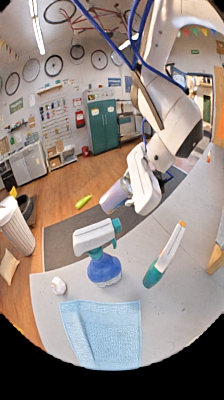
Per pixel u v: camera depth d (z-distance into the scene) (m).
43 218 1.531
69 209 1.724
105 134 3.338
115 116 3.314
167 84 0.141
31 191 2.192
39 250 1.028
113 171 2.586
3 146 1.996
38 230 1.310
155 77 0.148
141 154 0.329
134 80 0.174
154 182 0.259
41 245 1.103
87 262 0.318
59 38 1.869
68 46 2.226
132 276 0.263
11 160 1.988
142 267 0.282
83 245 0.142
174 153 0.164
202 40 1.013
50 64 2.179
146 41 0.105
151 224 0.422
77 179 2.479
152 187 0.235
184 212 0.418
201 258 0.211
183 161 2.499
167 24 0.063
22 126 2.298
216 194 0.410
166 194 1.713
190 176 0.621
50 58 2.099
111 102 3.100
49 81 2.366
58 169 3.024
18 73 1.655
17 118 2.122
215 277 0.106
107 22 1.751
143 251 0.332
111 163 2.923
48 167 2.836
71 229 1.387
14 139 2.227
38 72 2.014
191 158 2.555
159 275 0.174
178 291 0.165
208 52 1.058
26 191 2.195
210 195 0.428
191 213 0.398
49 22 0.695
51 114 2.711
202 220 0.339
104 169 2.712
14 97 1.850
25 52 1.493
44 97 2.449
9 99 1.750
